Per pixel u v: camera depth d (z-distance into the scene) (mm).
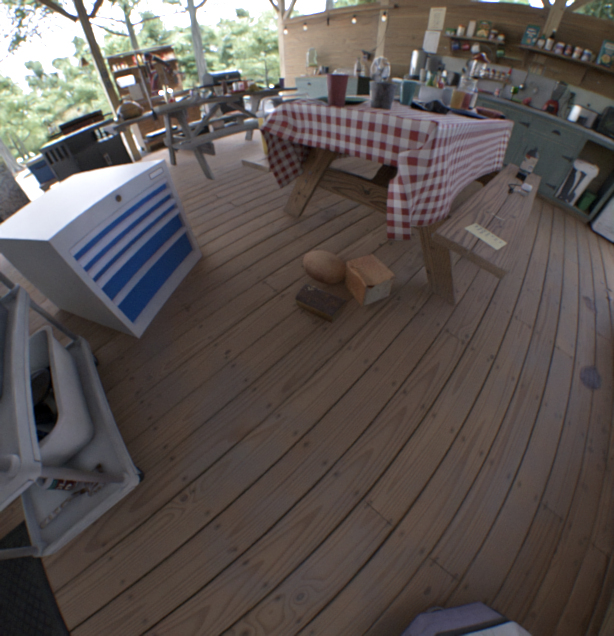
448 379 891
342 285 1201
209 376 922
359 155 746
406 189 658
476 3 1392
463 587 465
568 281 1238
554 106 1525
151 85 2845
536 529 524
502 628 285
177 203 1067
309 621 454
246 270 1288
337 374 918
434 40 1982
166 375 923
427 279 1150
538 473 632
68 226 594
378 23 2203
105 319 988
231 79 3536
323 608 475
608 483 548
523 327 1020
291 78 3764
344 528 607
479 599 435
